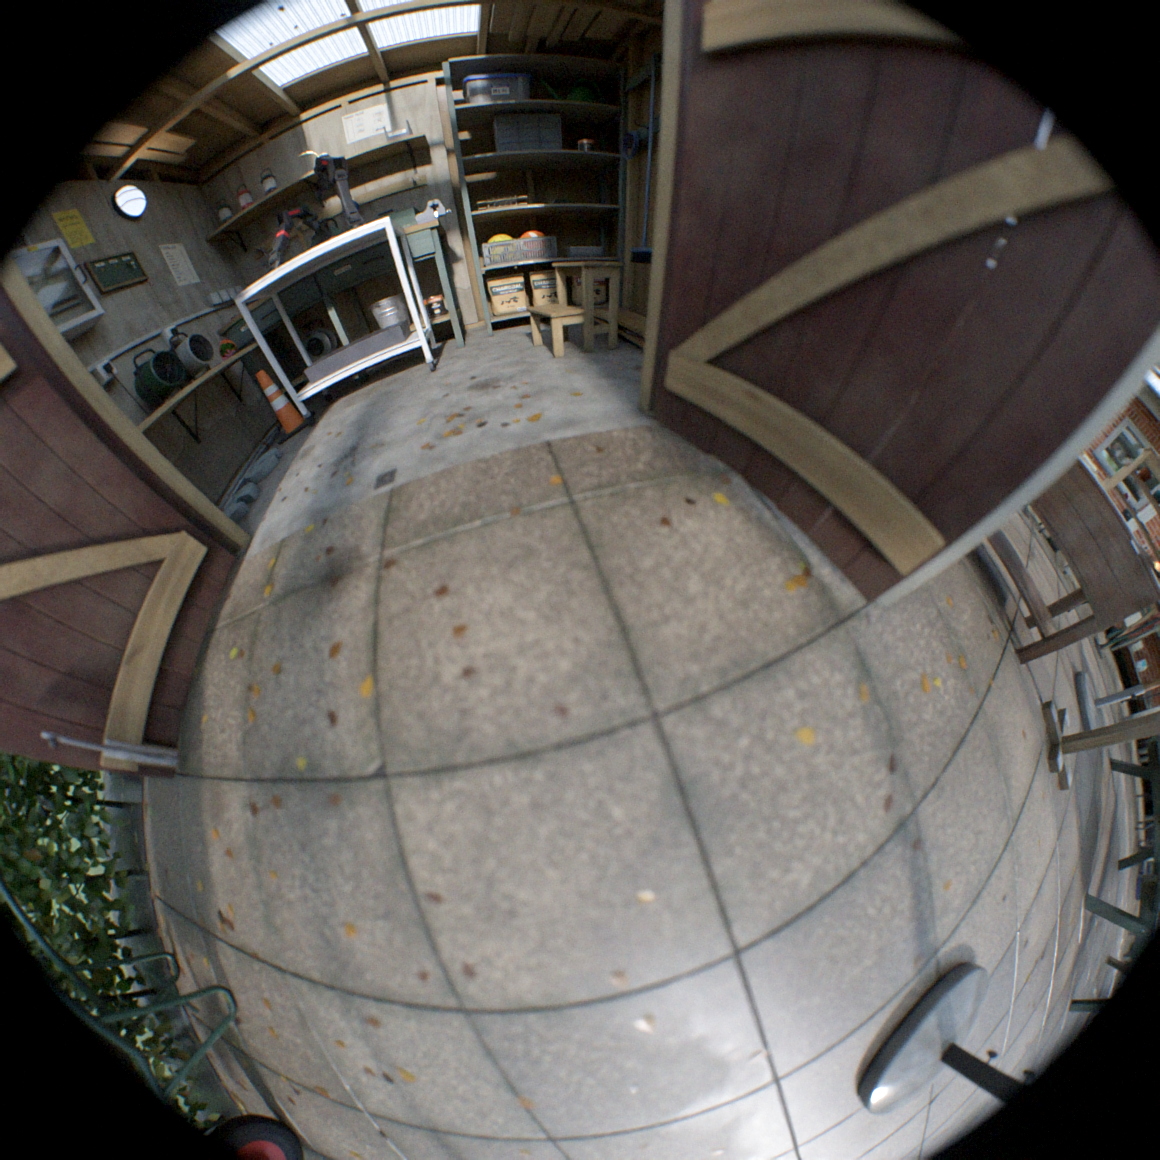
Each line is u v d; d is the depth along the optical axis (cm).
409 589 55.8
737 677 46.0
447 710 44.1
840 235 13.8
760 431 50.7
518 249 119.9
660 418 76.4
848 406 32.7
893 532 35.0
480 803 36.7
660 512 64.0
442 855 31.6
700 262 34.5
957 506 22.8
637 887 29.6
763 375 43.3
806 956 17.1
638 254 100.7
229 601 55.3
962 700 35.2
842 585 53.9
